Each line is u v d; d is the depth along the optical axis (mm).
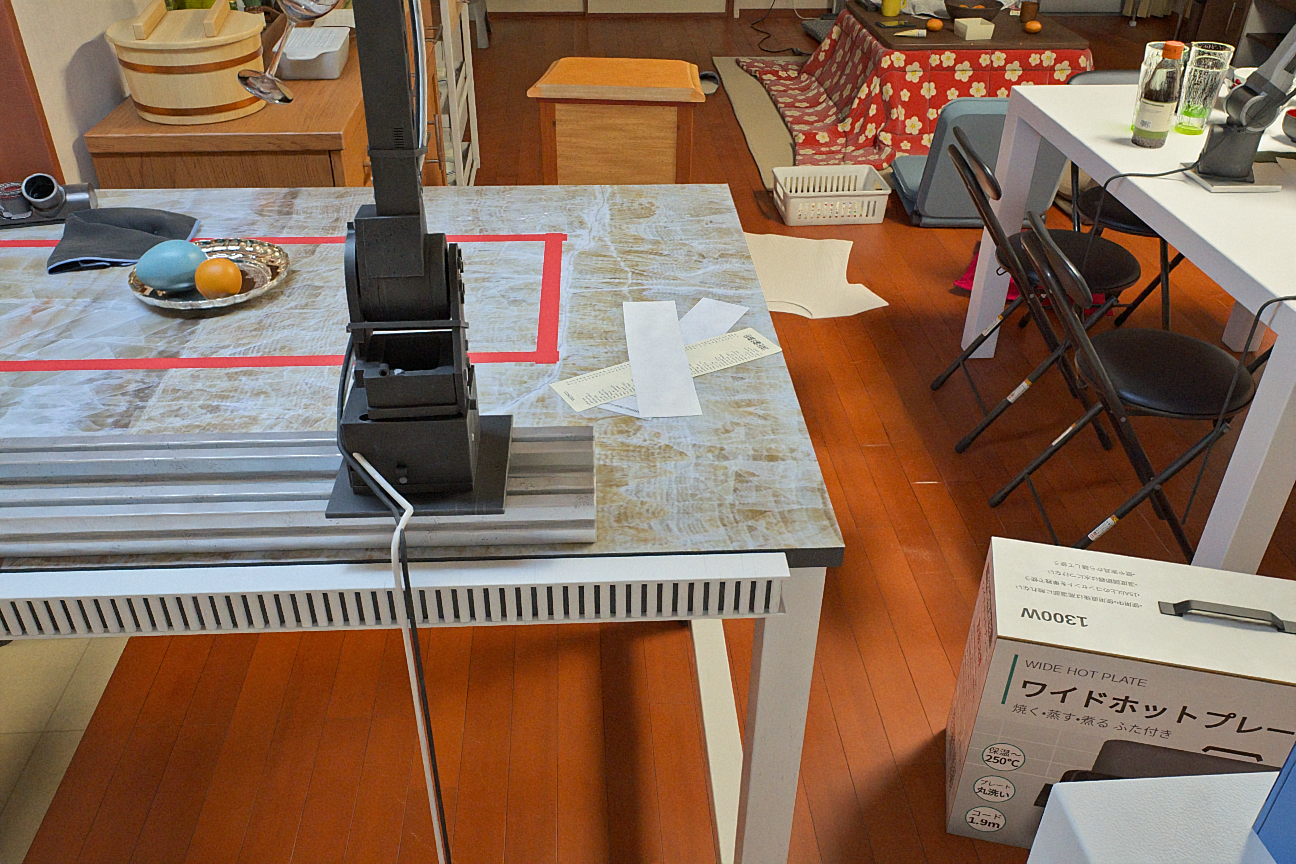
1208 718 1378
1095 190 2643
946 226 3565
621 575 844
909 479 2370
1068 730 1444
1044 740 1463
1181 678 1354
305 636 1941
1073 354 2857
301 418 1024
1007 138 2531
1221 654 1359
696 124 4489
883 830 1611
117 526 836
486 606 851
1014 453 2460
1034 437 2517
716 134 4380
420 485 846
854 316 3029
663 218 1454
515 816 1625
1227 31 4952
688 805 1645
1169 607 1427
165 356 1122
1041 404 2642
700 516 903
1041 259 1774
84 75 1688
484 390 1071
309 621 845
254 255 1319
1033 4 4396
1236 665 1343
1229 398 1649
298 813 1625
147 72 1624
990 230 2421
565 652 1915
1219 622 1408
